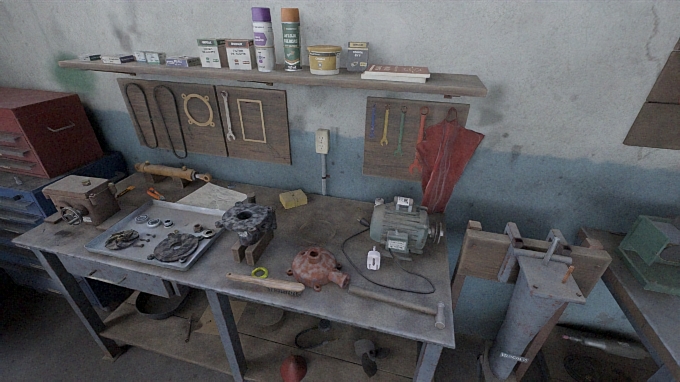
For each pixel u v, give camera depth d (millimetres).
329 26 1127
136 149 1699
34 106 1347
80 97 1610
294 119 1357
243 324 1575
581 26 945
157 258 1082
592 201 1208
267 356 1431
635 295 935
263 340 1500
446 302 950
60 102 1443
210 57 1128
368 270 1064
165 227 1244
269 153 1458
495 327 1694
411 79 951
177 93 1418
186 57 1169
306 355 1438
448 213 1401
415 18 1045
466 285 1593
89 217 1240
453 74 1085
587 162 1139
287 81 1018
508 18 980
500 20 988
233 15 1195
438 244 1189
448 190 1303
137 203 1410
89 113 1651
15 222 1509
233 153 1510
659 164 1082
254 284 1002
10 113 1284
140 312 1543
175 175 1530
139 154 1713
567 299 821
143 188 1528
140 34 1337
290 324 1579
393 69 1009
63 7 1366
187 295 1651
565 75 1019
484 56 1051
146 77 1442
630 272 1019
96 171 1598
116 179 1646
